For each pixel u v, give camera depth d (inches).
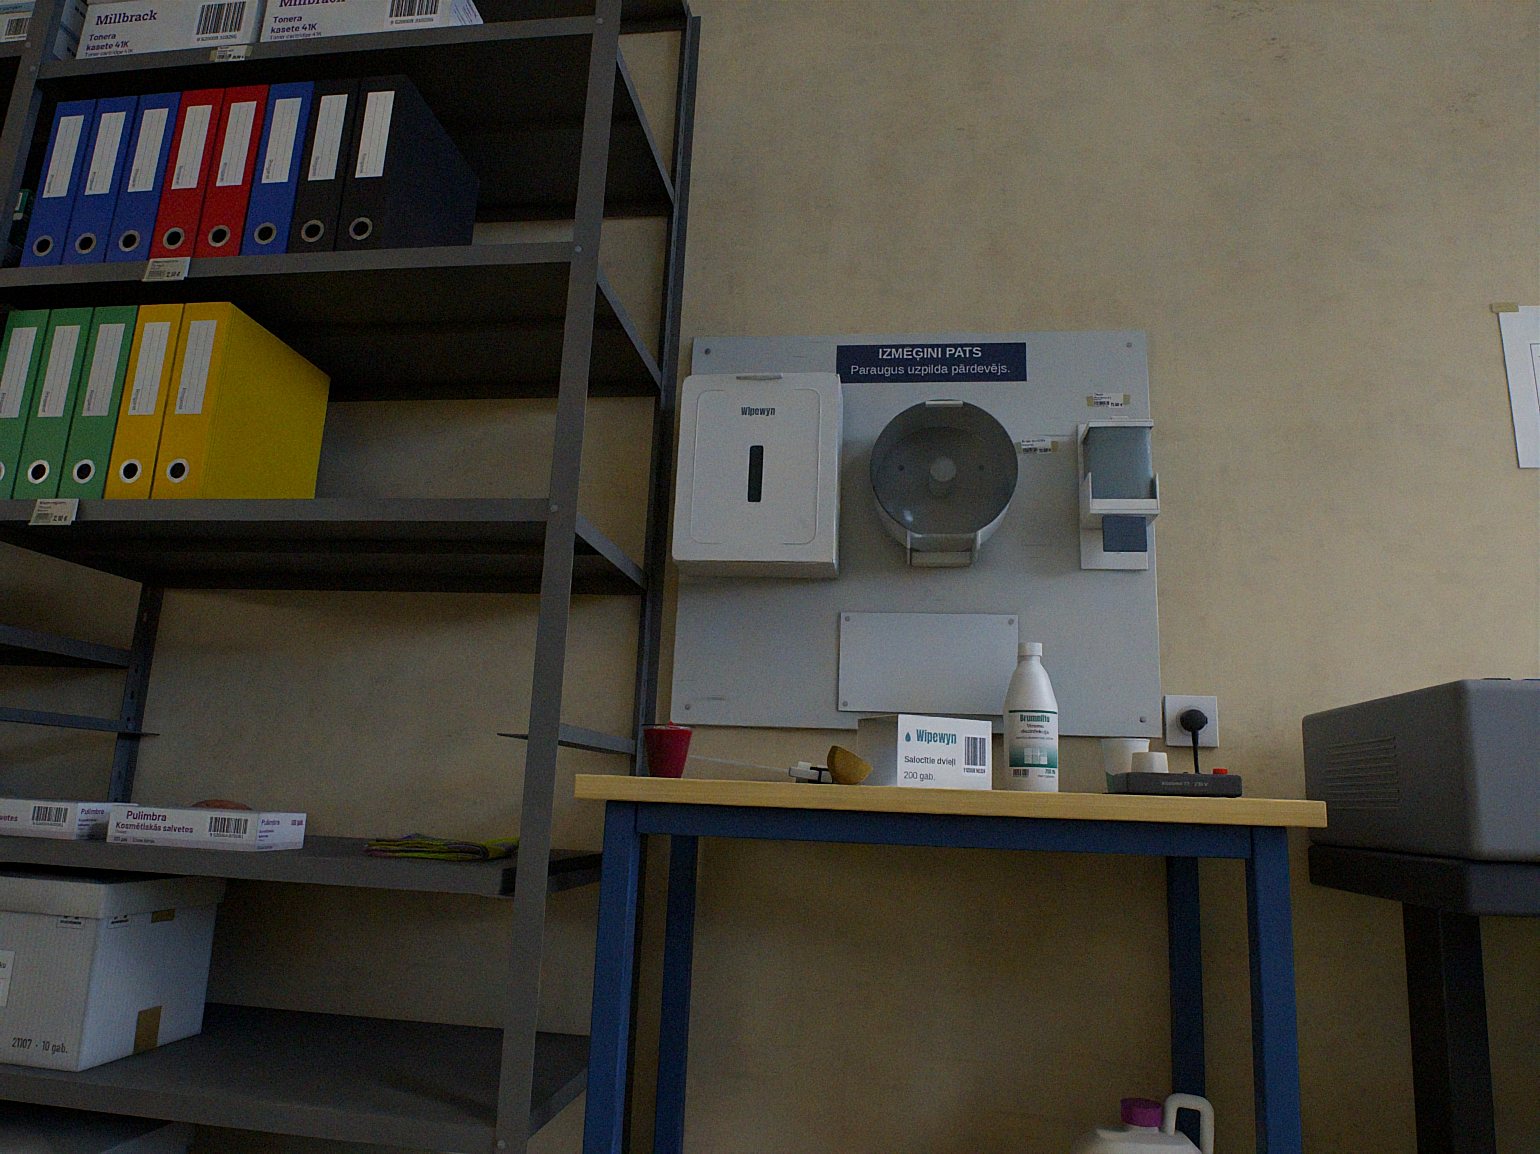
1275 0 75.35
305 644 74.41
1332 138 72.44
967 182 75.38
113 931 53.94
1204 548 67.50
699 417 67.98
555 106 67.50
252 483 61.97
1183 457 68.97
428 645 73.14
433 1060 57.91
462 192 69.47
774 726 67.94
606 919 49.64
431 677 72.60
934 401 65.49
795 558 65.08
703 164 78.59
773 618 69.48
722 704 68.69
